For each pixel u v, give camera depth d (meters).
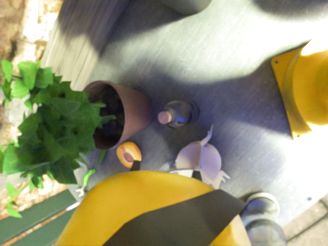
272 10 0.224
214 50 0.273
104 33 0.349
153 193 0.057
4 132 0.400
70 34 0.289
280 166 0.248
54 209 0.749
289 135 0.238
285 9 0.215
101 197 0.058
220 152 0.290
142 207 0.051
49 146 0.133
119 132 0.282
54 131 0.144
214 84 0.281
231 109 0.274
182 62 0.300
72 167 0.170
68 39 0.293
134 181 0.064
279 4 0.218
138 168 0.097
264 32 0.234
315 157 0.223
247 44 0.249
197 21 0.278
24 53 0.319
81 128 0.186
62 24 0.264
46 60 0.289
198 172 0.102
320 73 0.141
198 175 0.099
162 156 0.341
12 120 0.390
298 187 0.237
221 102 0.279
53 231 0.700
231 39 0.258
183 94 0.306
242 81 0.260
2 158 0.159
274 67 0.232
